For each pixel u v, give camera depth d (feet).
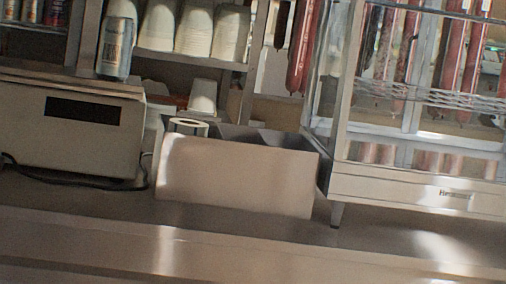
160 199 6.691
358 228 6.807
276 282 6.326
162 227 6.117
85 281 6.137
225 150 6.683
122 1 11.628
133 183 7.014
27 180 6.624
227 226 6.329
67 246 6.151
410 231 6.954
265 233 6.314
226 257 6.275
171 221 6.233
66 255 6.154
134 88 6.820
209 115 7.645
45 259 6.140
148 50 11.585
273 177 6.748
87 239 6.162
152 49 11.702
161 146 6.654
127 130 6.845
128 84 6.812
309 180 6.778
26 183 6.546
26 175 6.654
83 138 6.816
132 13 11.691
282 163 6.739
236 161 6.703
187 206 6.646
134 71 13.913
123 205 6.412
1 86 6.763
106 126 6.828
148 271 6.223
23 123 6.756
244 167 6.716
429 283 6.448
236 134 7.333
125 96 6.822
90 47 11.568
